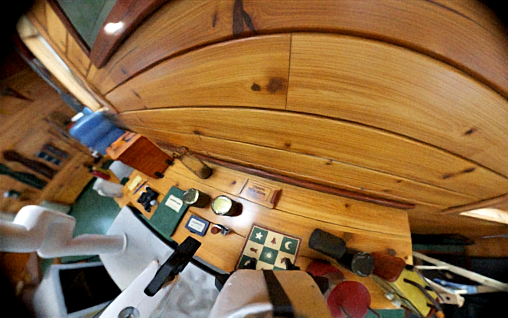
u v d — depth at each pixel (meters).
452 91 0.053
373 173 0.248
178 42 0.118
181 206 0.409
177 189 0.461
